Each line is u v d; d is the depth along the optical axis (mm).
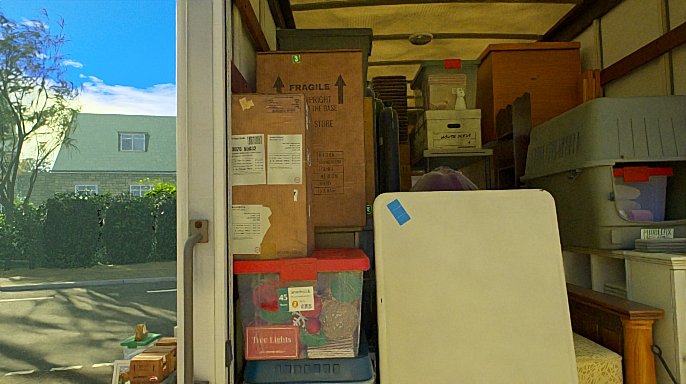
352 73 1953
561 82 3101
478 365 1559
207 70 1279
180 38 1279
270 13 2755
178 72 1274
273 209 1418
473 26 3475
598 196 1923
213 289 1245
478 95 3436
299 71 1956
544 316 1594
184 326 1169
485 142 3273
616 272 2142
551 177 2287
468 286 1620
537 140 2501
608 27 2878
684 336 1598
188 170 1263
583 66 3183
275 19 2877
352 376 1400
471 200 1692
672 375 1575
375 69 4425
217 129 1269
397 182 3083
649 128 1919
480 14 3272
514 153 2709
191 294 1177
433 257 1645
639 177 2014
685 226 1907
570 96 3095
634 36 2627
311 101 1949
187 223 1251
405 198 1699
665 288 1653
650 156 1901
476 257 1644
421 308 1604
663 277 1662
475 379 1549
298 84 1953
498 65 3110
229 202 1330
